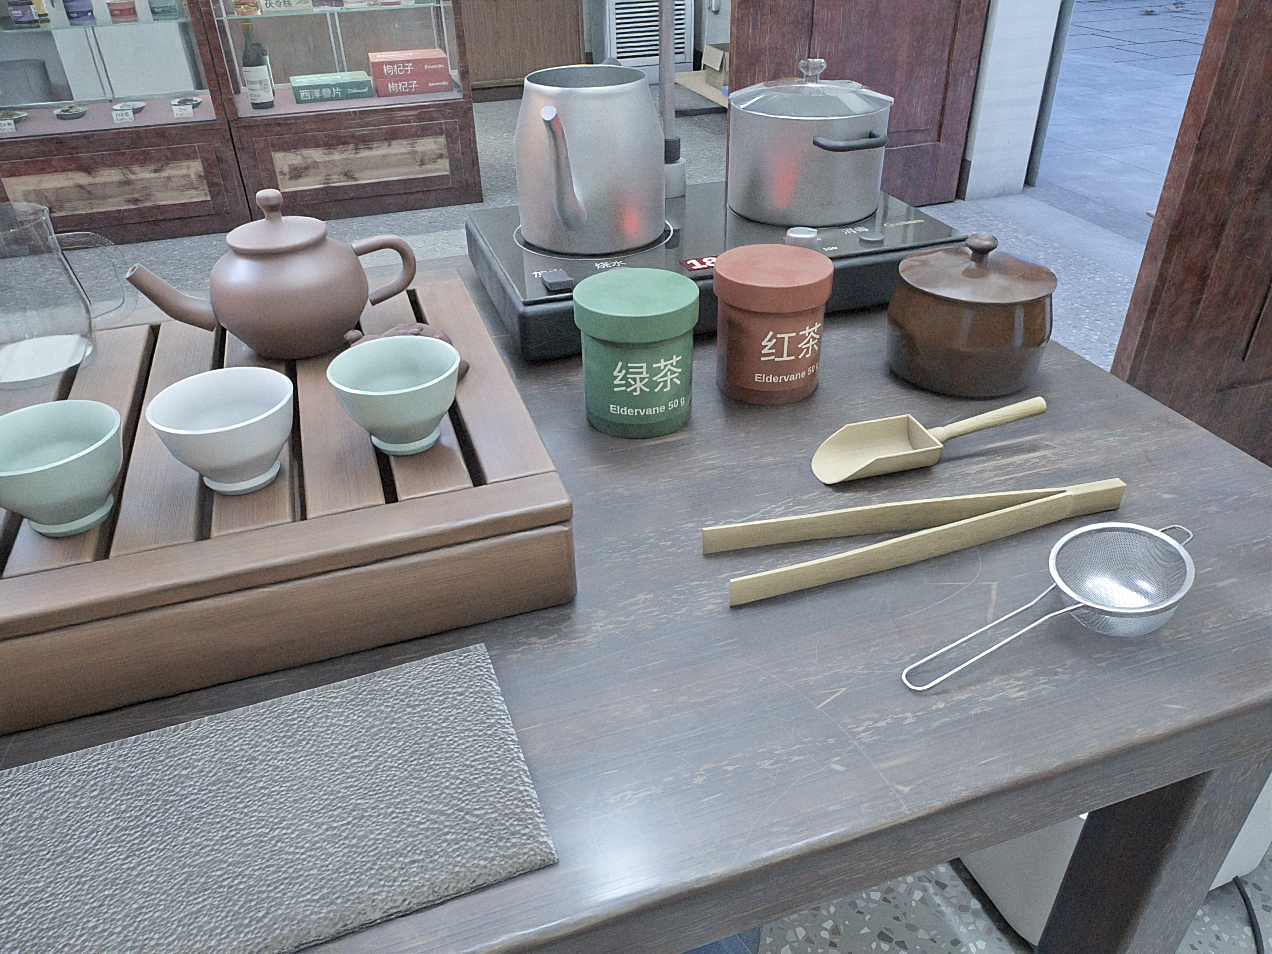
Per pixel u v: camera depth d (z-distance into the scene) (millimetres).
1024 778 379
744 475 566
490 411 513
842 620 457
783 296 591
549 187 710
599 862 348
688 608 466
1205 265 1503
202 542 417
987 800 375
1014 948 1051
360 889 337
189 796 374
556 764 387
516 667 434
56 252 3078
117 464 421
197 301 552
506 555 441
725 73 4006
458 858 347
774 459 581
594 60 5323
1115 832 600
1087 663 429
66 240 3069
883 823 362
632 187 713
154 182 3061
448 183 3364
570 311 673
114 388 545
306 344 559
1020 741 392
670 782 378
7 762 393
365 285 577
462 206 3410
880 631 450
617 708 412
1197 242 1473
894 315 651
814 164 748
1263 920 1073
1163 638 442
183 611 401
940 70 3057
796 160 749
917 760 385
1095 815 616
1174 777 418
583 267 713
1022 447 587
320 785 377
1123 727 397
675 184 852
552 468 463
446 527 424
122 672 406
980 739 393
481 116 4645
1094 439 593
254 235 541
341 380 470
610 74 755
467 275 855
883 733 397
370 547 416
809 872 359
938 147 3190
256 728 402
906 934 1068
